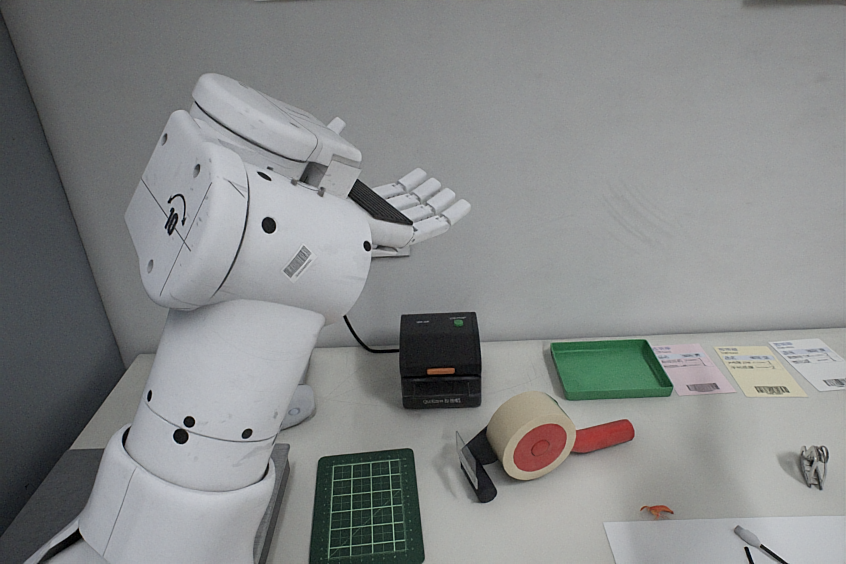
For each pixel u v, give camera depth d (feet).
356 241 1.012
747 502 2.312
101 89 2.762
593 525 2.251
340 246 0.982
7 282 2.559
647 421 2.744
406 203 1.783
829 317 3.343
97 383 3.203
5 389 2.524
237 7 2.598
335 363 3.269
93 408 3.156
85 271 3.135
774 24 2.628
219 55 2.692
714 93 2.768
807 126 2.839
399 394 3.006
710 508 2.295
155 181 0.985
